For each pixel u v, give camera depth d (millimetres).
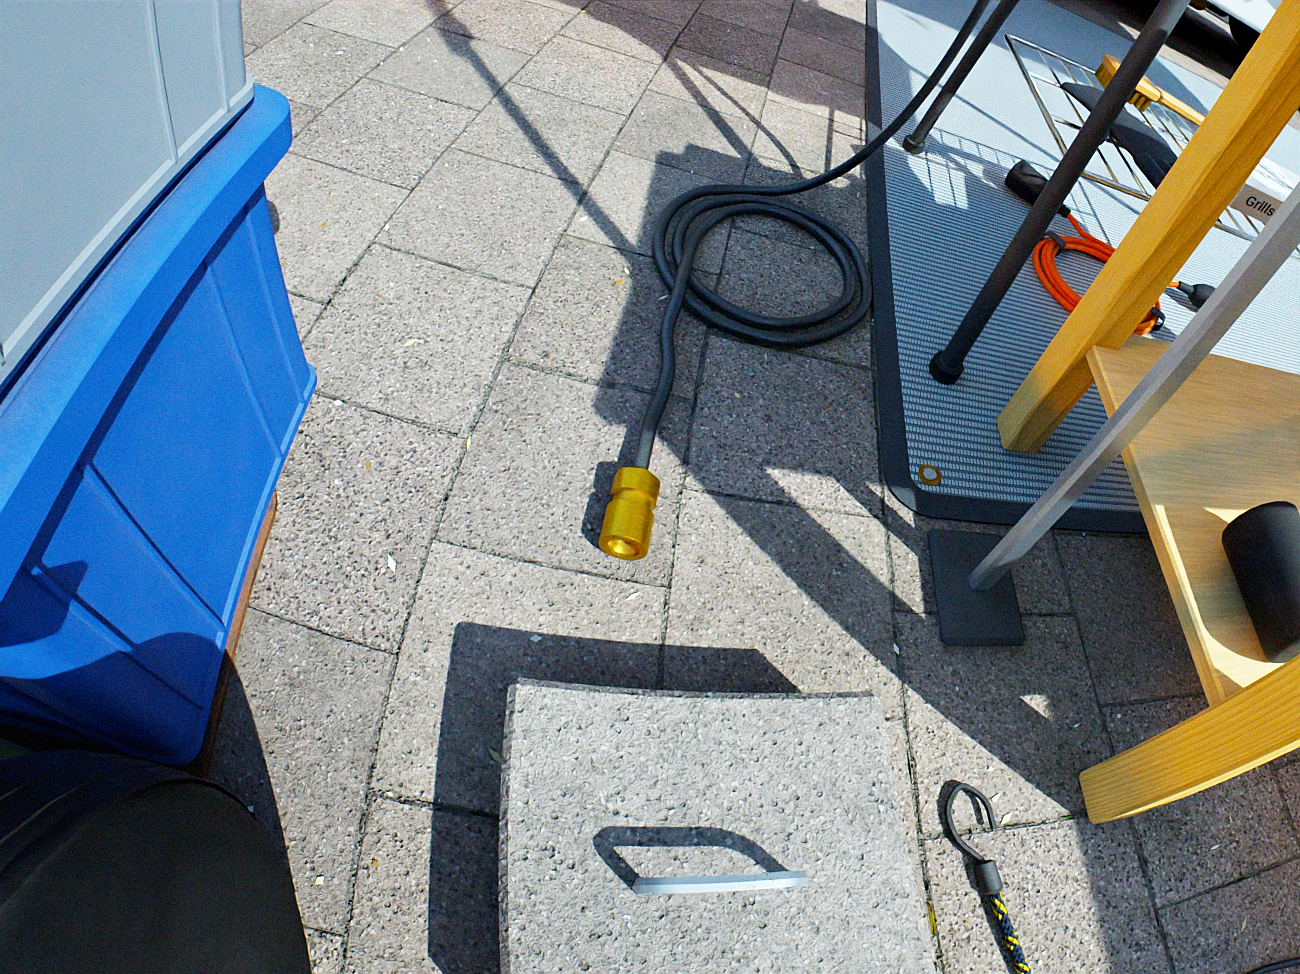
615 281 563
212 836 83
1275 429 600
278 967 87
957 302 790
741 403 538
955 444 618
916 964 222
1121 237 1151
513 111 652
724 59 981
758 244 702
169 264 150
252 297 238
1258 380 657
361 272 413
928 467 579
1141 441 496
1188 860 384
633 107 774
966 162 1089
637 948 177
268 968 82
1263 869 394
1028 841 360
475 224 517
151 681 124
